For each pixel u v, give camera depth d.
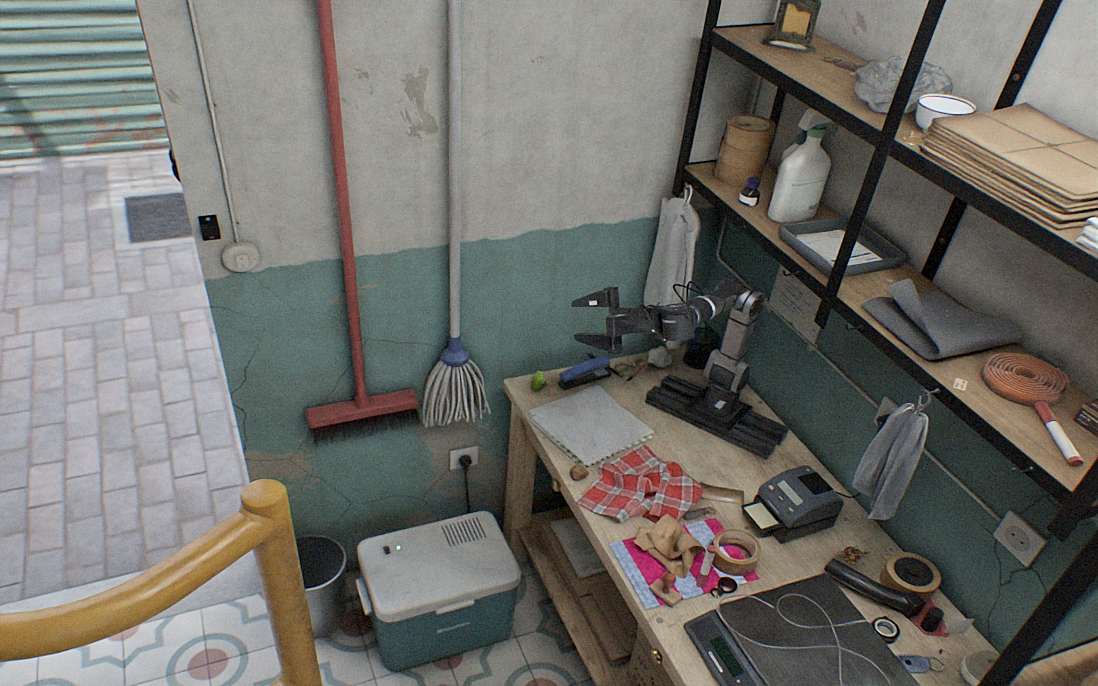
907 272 1.744
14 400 3.293
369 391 2.314
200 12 1.581
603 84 1.972
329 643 2.563
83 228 4.283
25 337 3.591
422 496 2.669
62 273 3.971
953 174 1.344
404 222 2.016
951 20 1.566
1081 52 1.365
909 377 1.840
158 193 4.609
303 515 2.531
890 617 1.820
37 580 2.676
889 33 1.700
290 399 2.234
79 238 4.211
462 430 2.543
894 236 1.796
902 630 1.797
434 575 2.389
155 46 1.590
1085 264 1.176
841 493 2.088
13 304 3.761
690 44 1.988
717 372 2.152
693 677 1.678
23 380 3.386
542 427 2.205
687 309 1.745
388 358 2.264
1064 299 1.474
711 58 2.032
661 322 1.801
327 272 2.028
